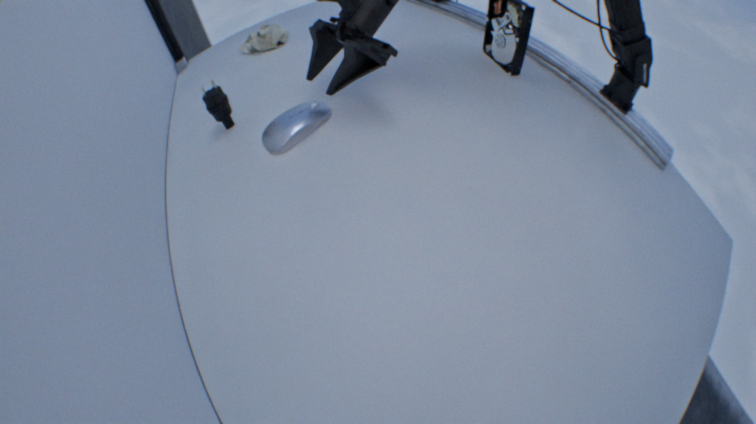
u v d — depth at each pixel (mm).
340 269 263
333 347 222
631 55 239
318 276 260
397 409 186
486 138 340
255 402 189
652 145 290
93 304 111
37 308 60
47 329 61
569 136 336
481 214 282
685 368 129
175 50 584
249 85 470
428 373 203
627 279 214
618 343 178
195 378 189
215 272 267
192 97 493
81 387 63
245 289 255
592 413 145
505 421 165
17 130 69
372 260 266
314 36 331
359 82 427
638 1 168
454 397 187
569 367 181
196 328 230
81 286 106
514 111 368
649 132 299
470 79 416
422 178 313
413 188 307
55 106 112
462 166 318
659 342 160
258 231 292
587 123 351
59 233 100
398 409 186
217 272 267
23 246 63
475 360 204
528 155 321
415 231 279
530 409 166
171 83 530
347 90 417
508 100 383
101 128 195
